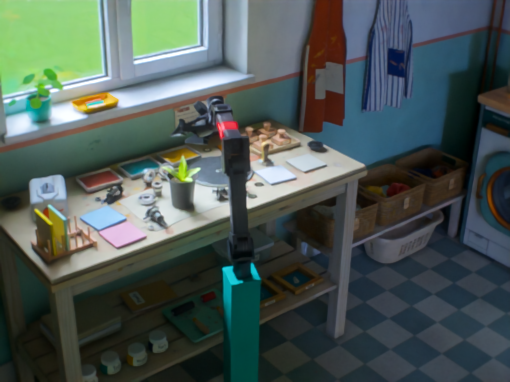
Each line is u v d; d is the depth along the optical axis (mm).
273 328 3581
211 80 3303
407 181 4080
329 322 3511
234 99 3387
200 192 2896
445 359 3399
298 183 2978
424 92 4236
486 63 4458
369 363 3370
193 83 3265
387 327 3600
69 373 2589
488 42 4401
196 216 2735
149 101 3073
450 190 4146
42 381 2893
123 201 2822
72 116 2918
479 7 4261
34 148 2860
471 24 4273
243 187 2440
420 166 4355
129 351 2865
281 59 3472
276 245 3671
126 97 3105
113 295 3285
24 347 2977
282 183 2976
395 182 4150
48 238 2451
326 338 3521
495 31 4377
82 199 2832
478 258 4149
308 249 4093
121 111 3005
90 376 2748
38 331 3055
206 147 3260
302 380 3266
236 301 2509
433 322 3638
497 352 3445
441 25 4106
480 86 4563
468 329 3593
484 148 3954
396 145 4257
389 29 3812
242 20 3290
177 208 2778
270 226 3724
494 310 3729
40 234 2502
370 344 3487
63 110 2971
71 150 2964
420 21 3983
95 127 2993
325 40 3500
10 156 2809
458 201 4228
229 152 2404
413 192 3924
